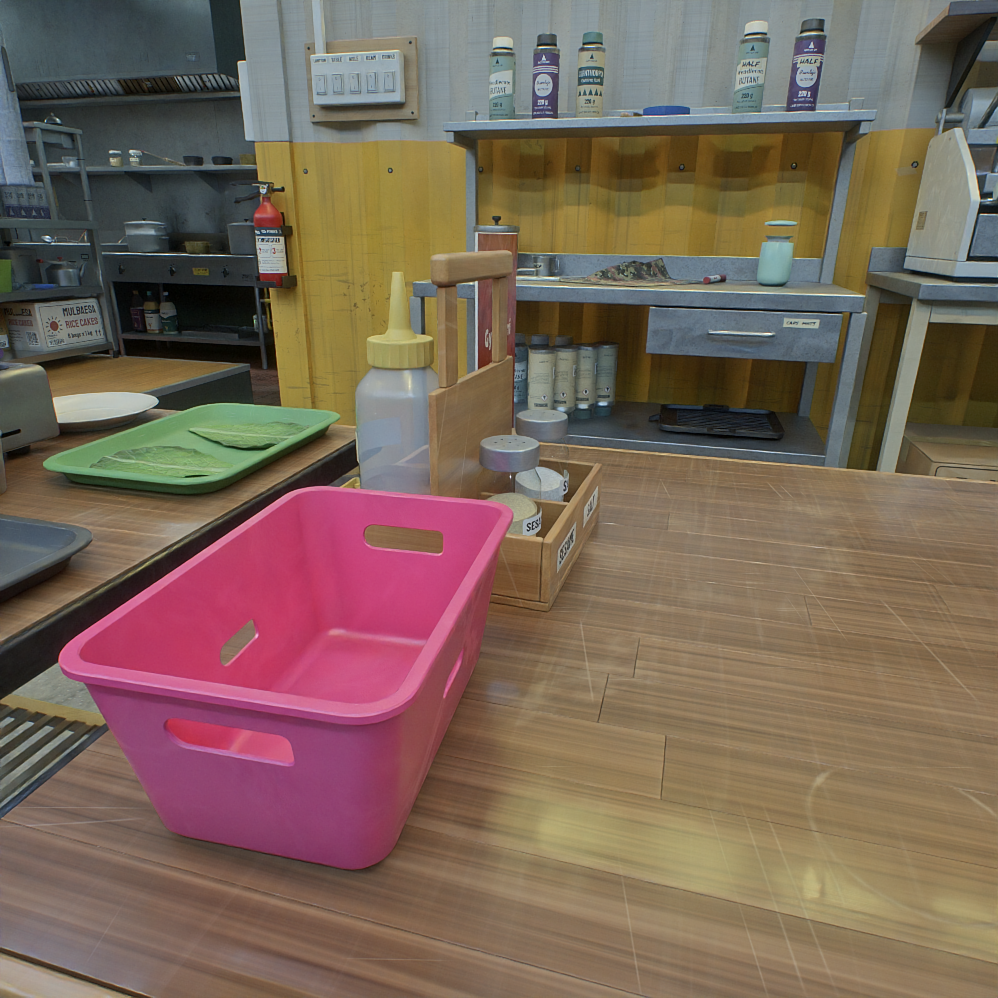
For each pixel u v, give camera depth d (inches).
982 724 13.35
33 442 28.19
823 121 60.98
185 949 8.98
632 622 16.72
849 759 12.41
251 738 12.62
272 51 79.25
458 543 14.84
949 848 10.62
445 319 16.35
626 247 78.41
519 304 83.76
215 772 9.46
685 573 19.18
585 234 77.76
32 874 10.00
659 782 11.83
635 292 61.28
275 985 8.57
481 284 22.74
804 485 26.12
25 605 17.13
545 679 14.53
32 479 25.73
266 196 82.50
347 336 90.78
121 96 208.58
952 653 15.62
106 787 11.58
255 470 26.72
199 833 10.28
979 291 52.33
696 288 62.05
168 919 9.37
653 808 11.29
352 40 76.82
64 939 9.09
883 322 72.93
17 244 211.64
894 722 13.37
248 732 12.71
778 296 58.37
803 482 26.44
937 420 75.69
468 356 83.89
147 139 214.87
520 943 9.11
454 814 11.13
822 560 20.06
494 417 20.63
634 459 28.90
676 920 9.45
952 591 18.38
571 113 72.06
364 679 14.33
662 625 16.60
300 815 9.51
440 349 16.61
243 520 23.39
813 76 61.95
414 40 75.16
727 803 11.41
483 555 12.20
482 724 13.17
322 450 29.58
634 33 71.28
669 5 69.07
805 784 11.83
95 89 208.58
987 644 15.99
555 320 82.10
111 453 27.89
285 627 14.31
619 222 77.72
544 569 16.72
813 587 18.50
